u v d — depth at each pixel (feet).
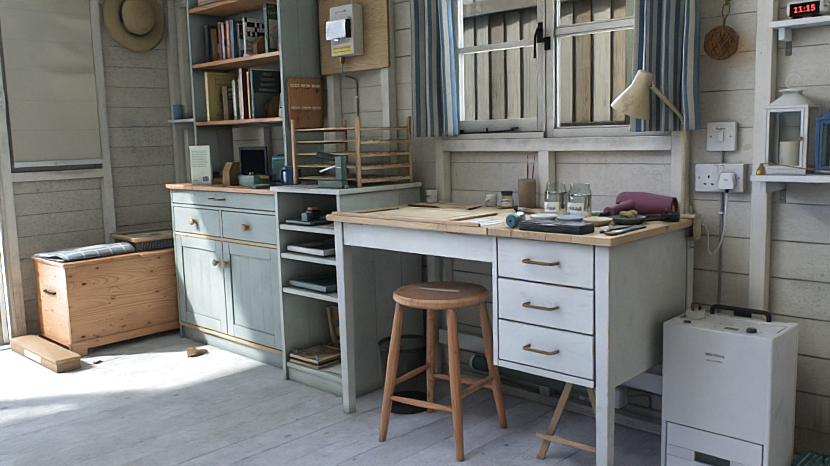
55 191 12.838
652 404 8.338
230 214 11.257
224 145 13.076
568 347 6.738
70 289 11.576
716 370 6.660
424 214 8.214
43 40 12.338
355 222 8.437
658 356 7.223
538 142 8.809
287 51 10.881
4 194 12.110
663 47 7.285
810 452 7.053
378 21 10.329
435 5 9.394
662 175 7.956
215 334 11.952
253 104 11.593
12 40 11.992
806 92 6.902
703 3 7.455
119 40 13.264
